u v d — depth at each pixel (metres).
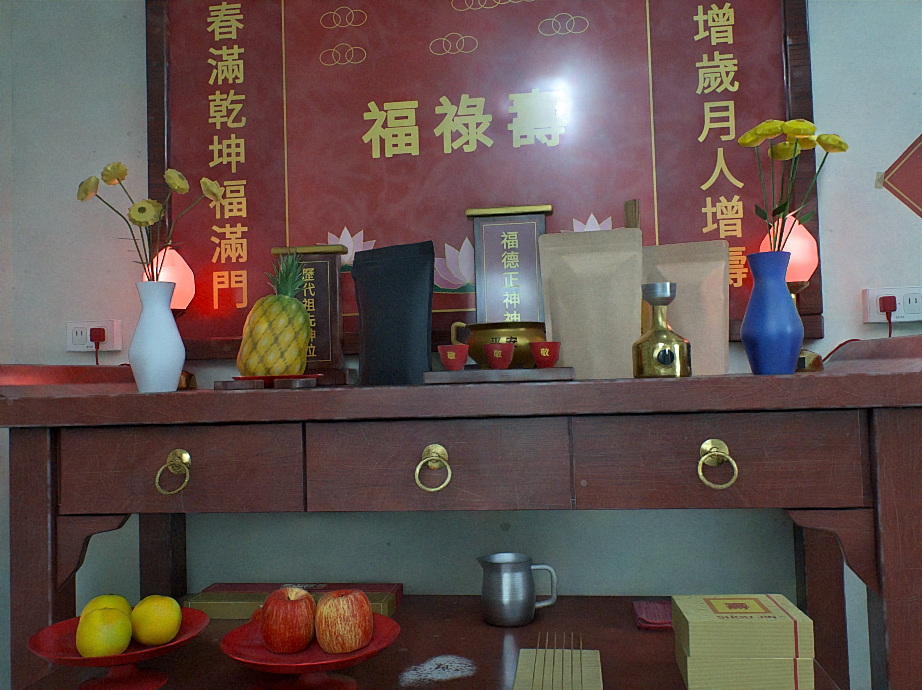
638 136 1.781
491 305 1.715
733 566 1.735
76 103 1.977
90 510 1.377
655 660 1.158
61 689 1.115
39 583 1.380
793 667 1.020
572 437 1.294
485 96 1.829
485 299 1.717
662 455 1.257
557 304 1.449
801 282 1.580
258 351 1.495
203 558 1.890
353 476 1.319
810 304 1.700
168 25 1.932
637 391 1.233
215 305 1.894
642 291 1.341
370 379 1.529
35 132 1.989
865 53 1.740
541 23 1.819
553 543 1.786
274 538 1.870
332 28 1.883
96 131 1.968
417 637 1.291
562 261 1.459
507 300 1.711
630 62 1.790
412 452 1.308
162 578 1.792
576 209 1.793
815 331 1.697
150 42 1.919
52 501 1.392
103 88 1.969
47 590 1.378
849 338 1.722
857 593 1.700
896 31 1.733
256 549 1.874
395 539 1.833
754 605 1.096
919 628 1.196
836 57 1.748
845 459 1.221
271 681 1.122
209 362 1.907
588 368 1.410
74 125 1.976
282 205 1.882
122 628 1.075
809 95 1.717
